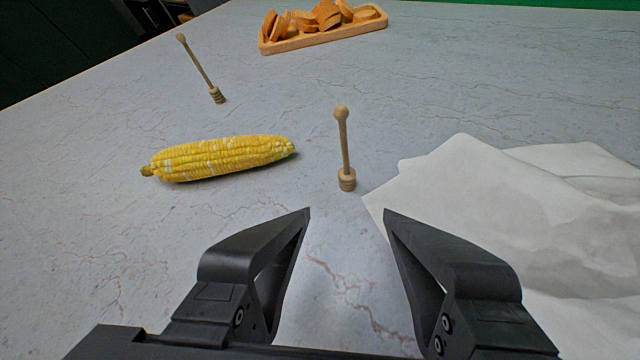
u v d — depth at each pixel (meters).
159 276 0.207
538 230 0.140
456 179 0.178
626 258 0.122
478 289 0.062
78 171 0.316
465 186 0.173
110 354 0.055
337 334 0.162
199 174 0.249
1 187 0.318
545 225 0.138
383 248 0.194
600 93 0.268
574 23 0.369
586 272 0.130
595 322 0.138
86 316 0.195
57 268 0.227
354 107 0.318
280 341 0.164
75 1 1.991
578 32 0.352
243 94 0.380
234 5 0.713
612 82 0.276
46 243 0.248
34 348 0.185
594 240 0.126
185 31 0.624
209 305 0.064
